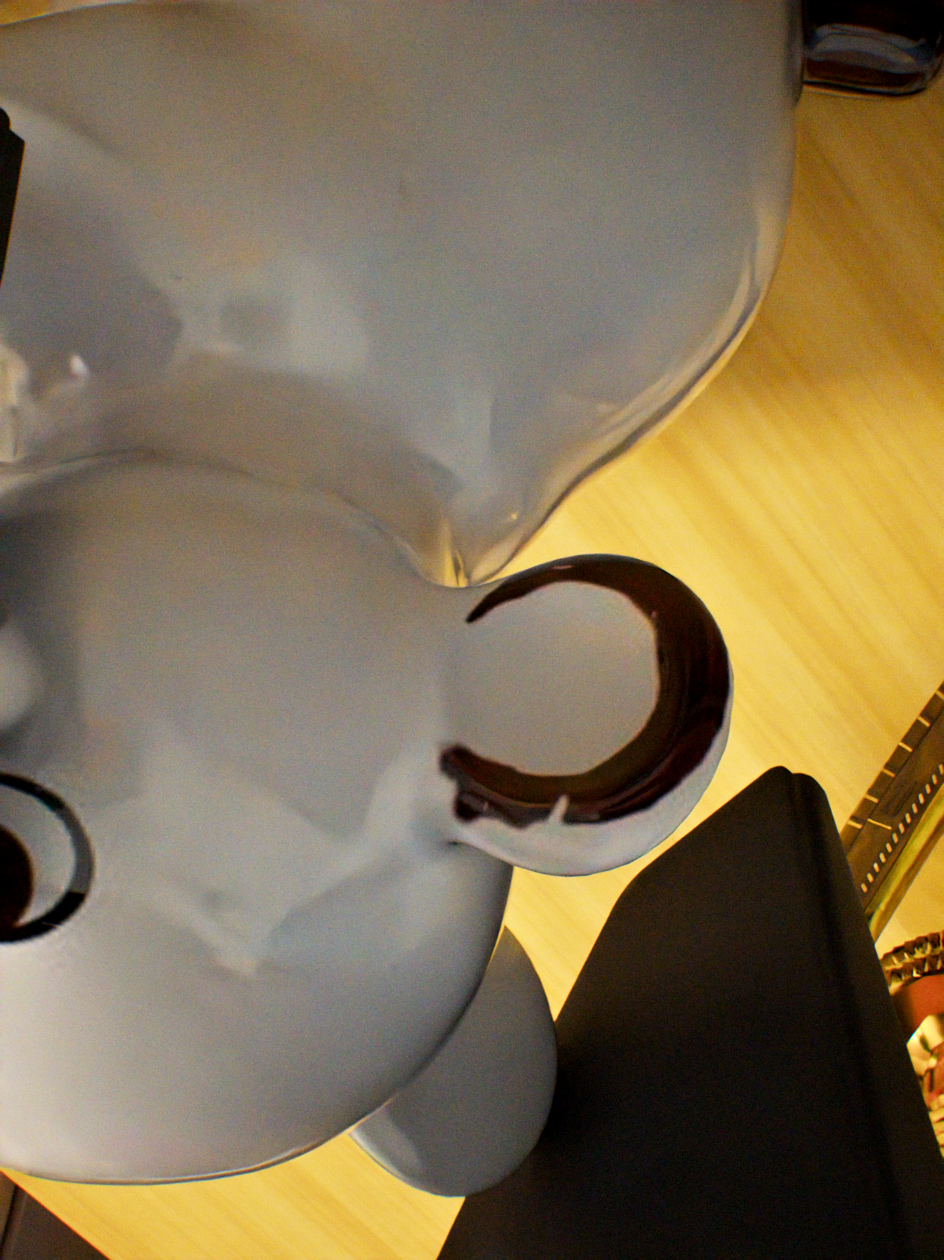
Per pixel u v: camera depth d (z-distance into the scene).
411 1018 0.149
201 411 0.158
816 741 0.264
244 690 0.143
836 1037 0.159
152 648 0.143
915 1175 0.154
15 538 0.147
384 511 0.158
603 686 0.148
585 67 0.169
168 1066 0.145
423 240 0.163
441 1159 0.166
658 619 0.149
